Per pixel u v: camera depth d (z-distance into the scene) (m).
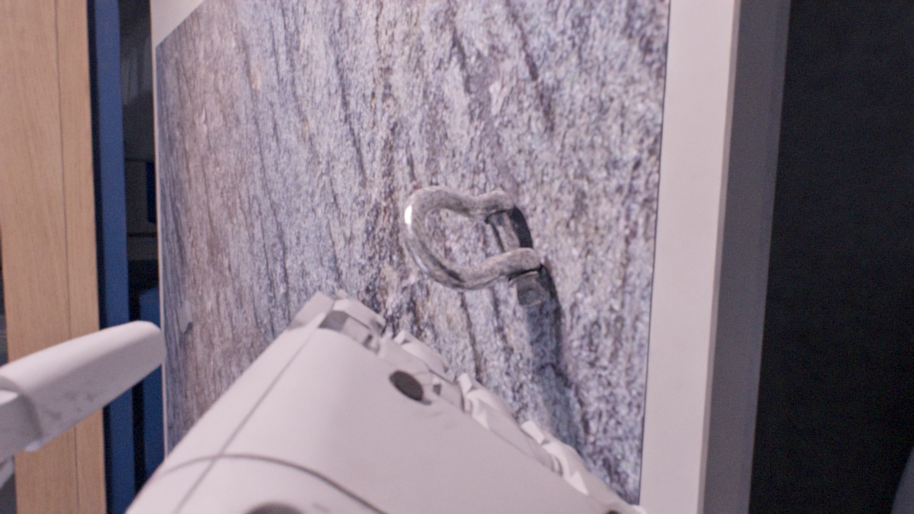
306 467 0.050
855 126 0.802
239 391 0.063
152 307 1.052
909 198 0.758
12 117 0.811
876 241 0.789
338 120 0.386
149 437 1.076
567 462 0.099
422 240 0.210
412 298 0.325
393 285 0.341
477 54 0.272
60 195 0.859
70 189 0.866
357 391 0.067
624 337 0.214
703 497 0.195
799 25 0.852
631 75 0.207
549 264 0.242
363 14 0.353
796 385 0.878
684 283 0.195
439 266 0.209
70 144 0.859
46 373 0.088
